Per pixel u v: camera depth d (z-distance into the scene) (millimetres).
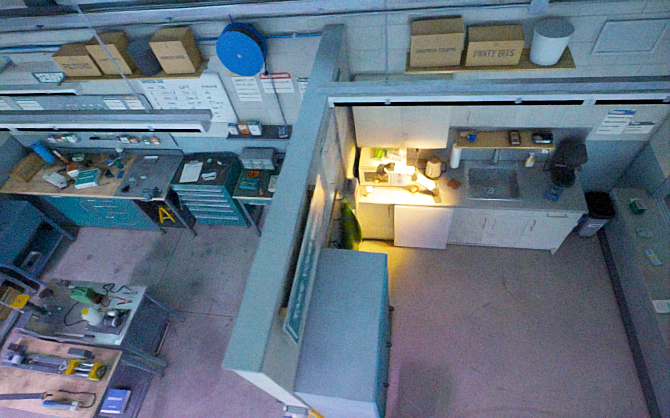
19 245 4422
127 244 5026
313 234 2092
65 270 4909
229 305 4318
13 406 3143
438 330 3853
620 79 1621
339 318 2212
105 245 5065
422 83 1778
